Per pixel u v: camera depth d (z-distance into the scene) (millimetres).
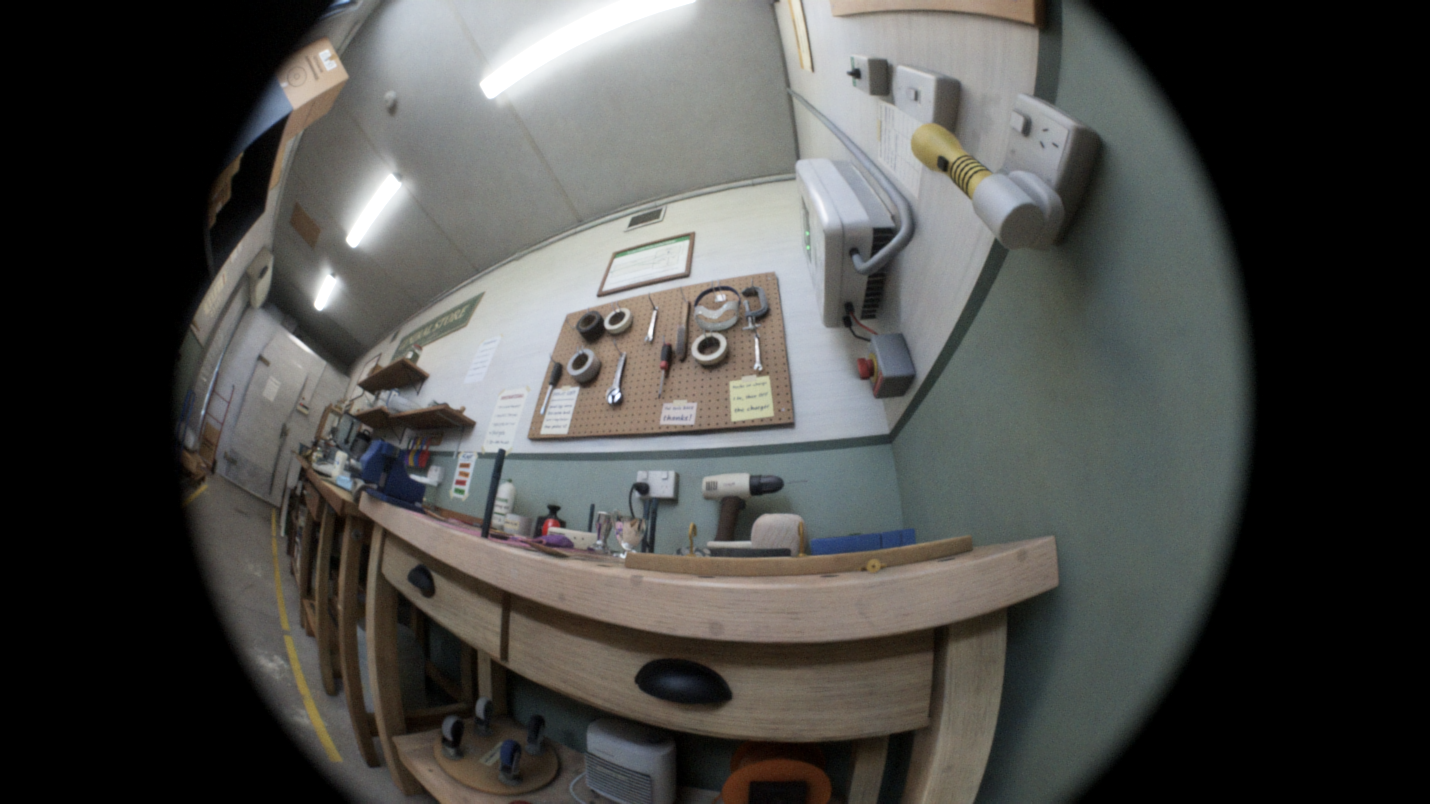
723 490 715
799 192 758
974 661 158
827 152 864
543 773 313
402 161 1082
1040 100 77
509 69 815
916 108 247
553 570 262
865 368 628
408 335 2190
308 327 2269
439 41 498
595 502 883
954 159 170
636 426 946
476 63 736
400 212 1430
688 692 206
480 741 336
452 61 657
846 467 752
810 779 273
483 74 815
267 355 1205
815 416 840
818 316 995
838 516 701
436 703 552
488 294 1833
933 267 409
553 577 258
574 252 1683
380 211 1343
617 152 1436
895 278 586
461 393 1366
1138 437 82
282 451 1445
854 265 538
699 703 200
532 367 1264
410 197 1353
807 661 217
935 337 449
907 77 226
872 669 196
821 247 608
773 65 982
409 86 650
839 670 205
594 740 384
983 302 293
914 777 122
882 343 598
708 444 883
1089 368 137
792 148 1404
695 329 1071
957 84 173
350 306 2169
